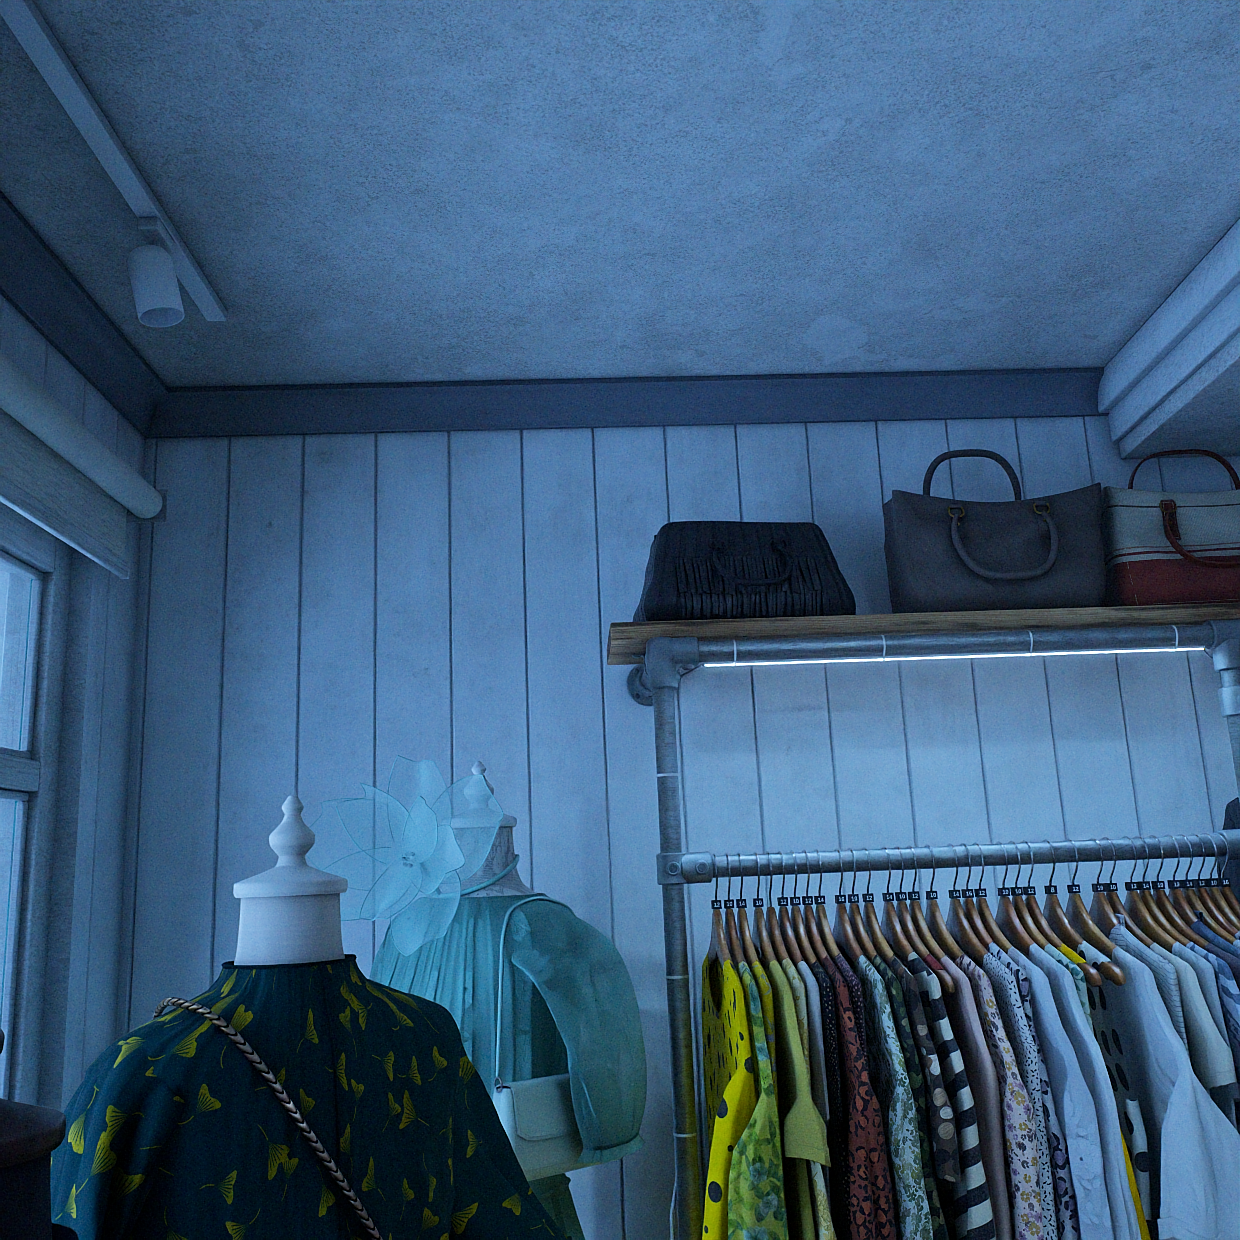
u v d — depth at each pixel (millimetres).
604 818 2045
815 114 1419
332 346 1985
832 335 2024
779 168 1527
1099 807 2085
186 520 2130
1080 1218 1396
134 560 2086
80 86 1297
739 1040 1469
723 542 1907
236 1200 1003
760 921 1691
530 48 1284
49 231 1602
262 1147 1023
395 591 2117
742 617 1871
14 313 1655
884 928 1735
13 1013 1688
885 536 2032
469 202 1575
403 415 2175
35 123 1375
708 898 2023
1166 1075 1463
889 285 1854
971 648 1806
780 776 2074
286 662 2081
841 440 2217
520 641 2107
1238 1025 1497
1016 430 2241
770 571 1889
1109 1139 1404
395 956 1712
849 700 2109
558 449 2190
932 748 2096
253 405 2153
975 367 2183
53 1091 1727
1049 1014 1489
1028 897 1734
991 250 1759
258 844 2011
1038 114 1437
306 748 2050
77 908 1801
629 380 2161
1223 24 1292
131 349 1944
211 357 2008
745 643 1790
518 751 2064
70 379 1837
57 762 1824
